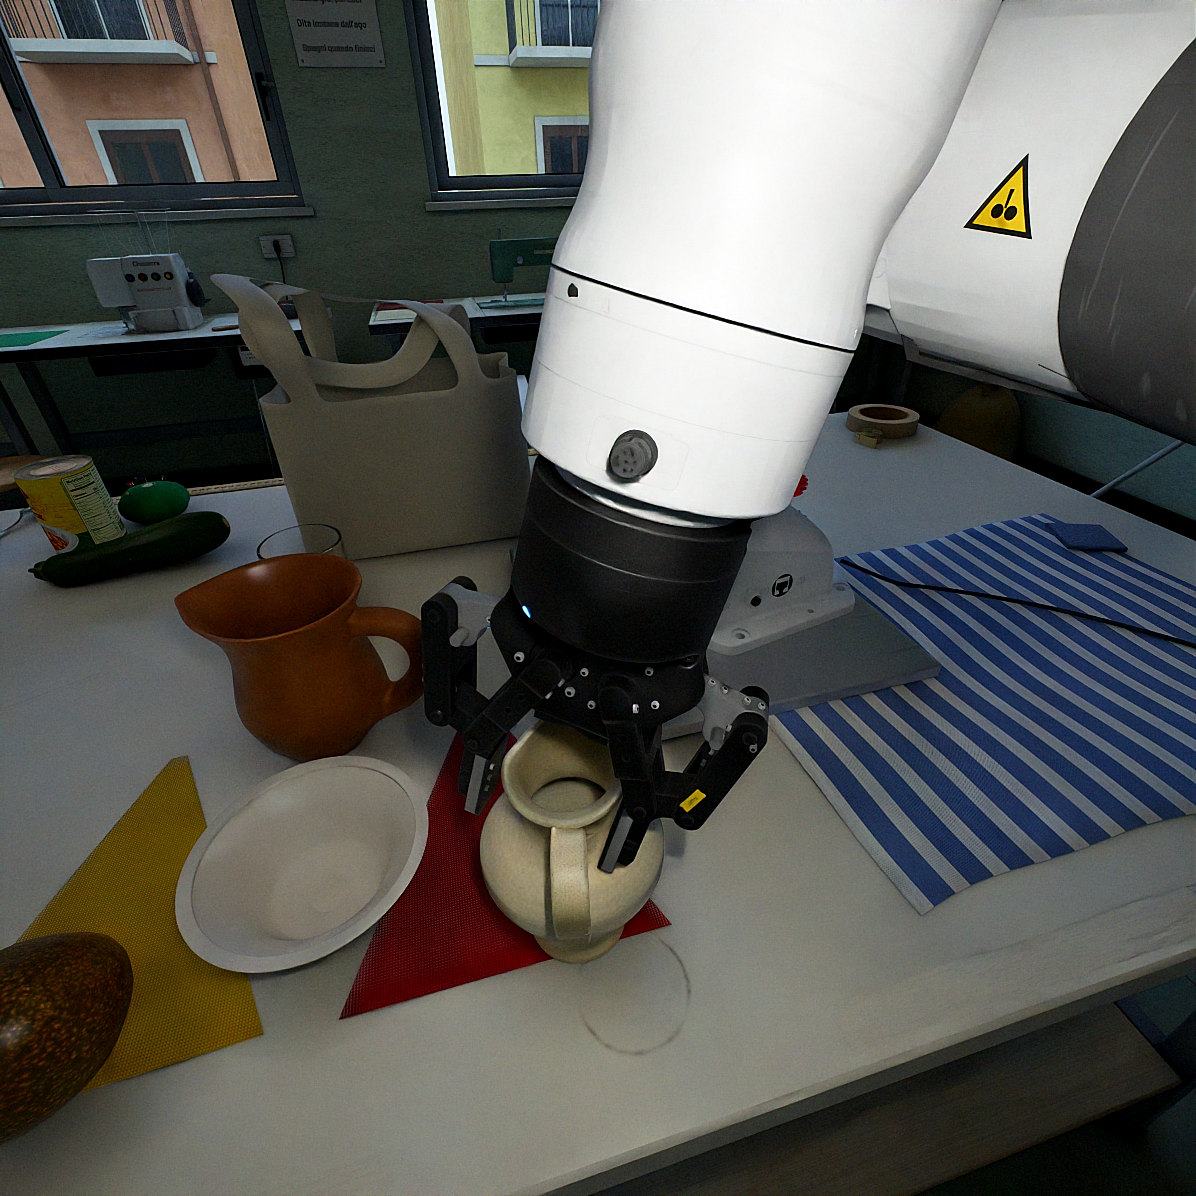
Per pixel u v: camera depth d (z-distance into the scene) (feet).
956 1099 2.400
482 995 1.050
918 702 1.611
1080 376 0.500
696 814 0.777
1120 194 0.411
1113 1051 2.517
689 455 0.496
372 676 1.437
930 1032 0.984
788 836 1.291
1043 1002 1.016
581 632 0.613
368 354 9.203
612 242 0.461
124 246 7.847
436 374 2.508
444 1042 0.993
